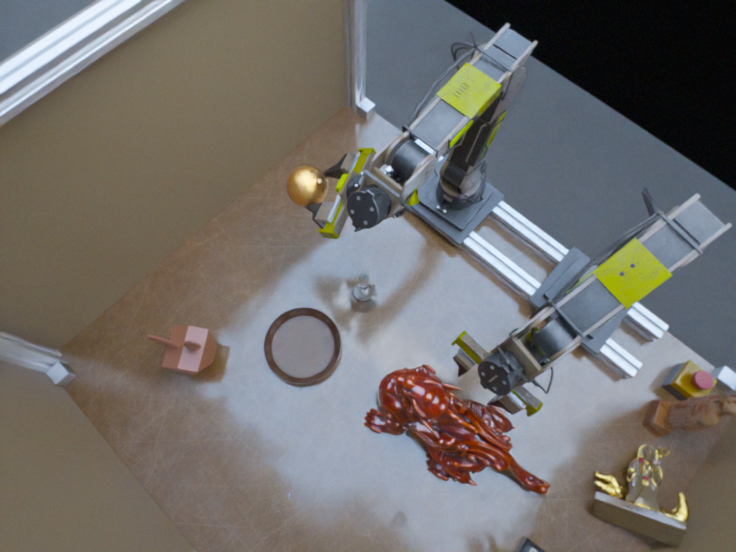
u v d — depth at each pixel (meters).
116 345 1.072
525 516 0.939
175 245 1.146
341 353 1.064
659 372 1.045
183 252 1.159
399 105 2.340
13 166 0.693
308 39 1.015
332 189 1.224
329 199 1.213
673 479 0.962
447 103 0.726
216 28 0.811
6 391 0.812
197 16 0.766
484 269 1.140
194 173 1.023
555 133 2.275
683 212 0.627
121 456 0.983
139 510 0.863
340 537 0.926
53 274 0.899
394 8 2.596
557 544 0.919
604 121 2.303
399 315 1.097
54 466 0.746
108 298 1.081
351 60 1.164
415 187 0.730
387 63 2.444
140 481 0.965
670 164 2.209
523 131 2.280
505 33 0.738
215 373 1.048
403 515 0.941
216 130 0.986
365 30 1.083
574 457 0.980
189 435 0.999
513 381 0.698
